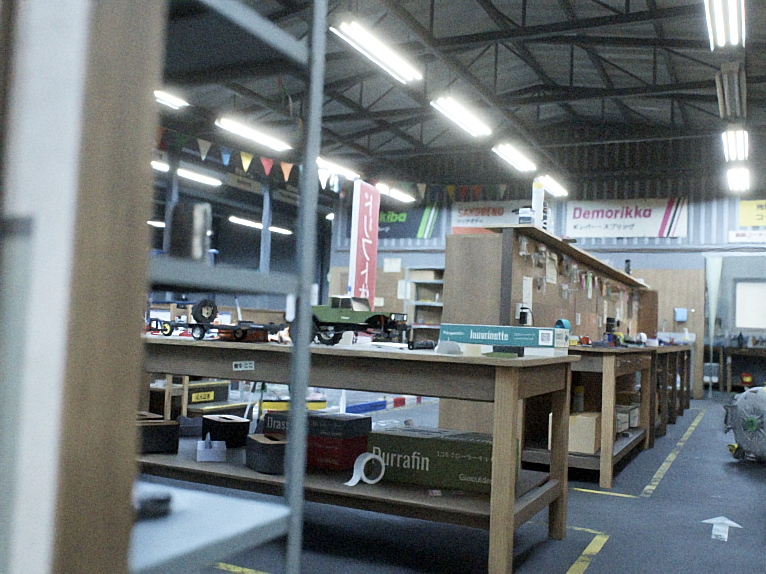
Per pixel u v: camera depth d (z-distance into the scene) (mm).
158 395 5867
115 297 794
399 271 12734
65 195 761
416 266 12119
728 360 12303
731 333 12850
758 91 8796
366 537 2972
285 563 1255
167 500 1178
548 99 7839
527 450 4384
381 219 12903
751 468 4993
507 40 6227
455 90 10065
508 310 4403
